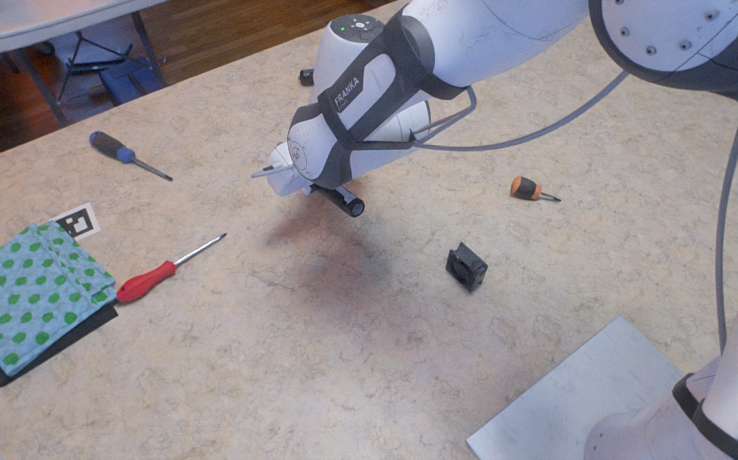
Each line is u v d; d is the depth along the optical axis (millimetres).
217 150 989
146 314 777
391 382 719
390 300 797
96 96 2231
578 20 368
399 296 802
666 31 237
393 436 676
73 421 679
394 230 879
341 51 578
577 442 664
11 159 968
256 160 974
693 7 224
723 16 221
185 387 711
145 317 774
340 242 862
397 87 429
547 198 928
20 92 2244
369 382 719
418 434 678
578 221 897
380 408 698
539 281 822
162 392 706
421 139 577
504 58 402
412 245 861
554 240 871
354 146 504
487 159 985
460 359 741
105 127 1024
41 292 761
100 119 1038
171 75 2323
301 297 798
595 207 917
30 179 938
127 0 1366
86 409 689
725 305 800
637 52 257
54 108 1556
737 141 361
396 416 692
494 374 729
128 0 1368
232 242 859
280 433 676
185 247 852
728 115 1076
